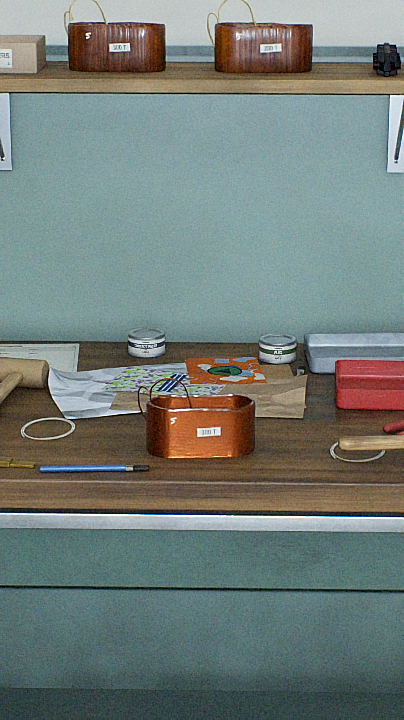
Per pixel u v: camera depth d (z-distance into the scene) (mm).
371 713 3002
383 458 2351
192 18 2761
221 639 3099
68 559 2347
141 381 2682
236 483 2262
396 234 2862
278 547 2334
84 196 2856
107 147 2829
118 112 2811
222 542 2334
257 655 3107
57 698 3054
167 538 2334
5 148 2825
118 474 2287
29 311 2919
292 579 2348
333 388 2664
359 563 2338
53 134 2825
